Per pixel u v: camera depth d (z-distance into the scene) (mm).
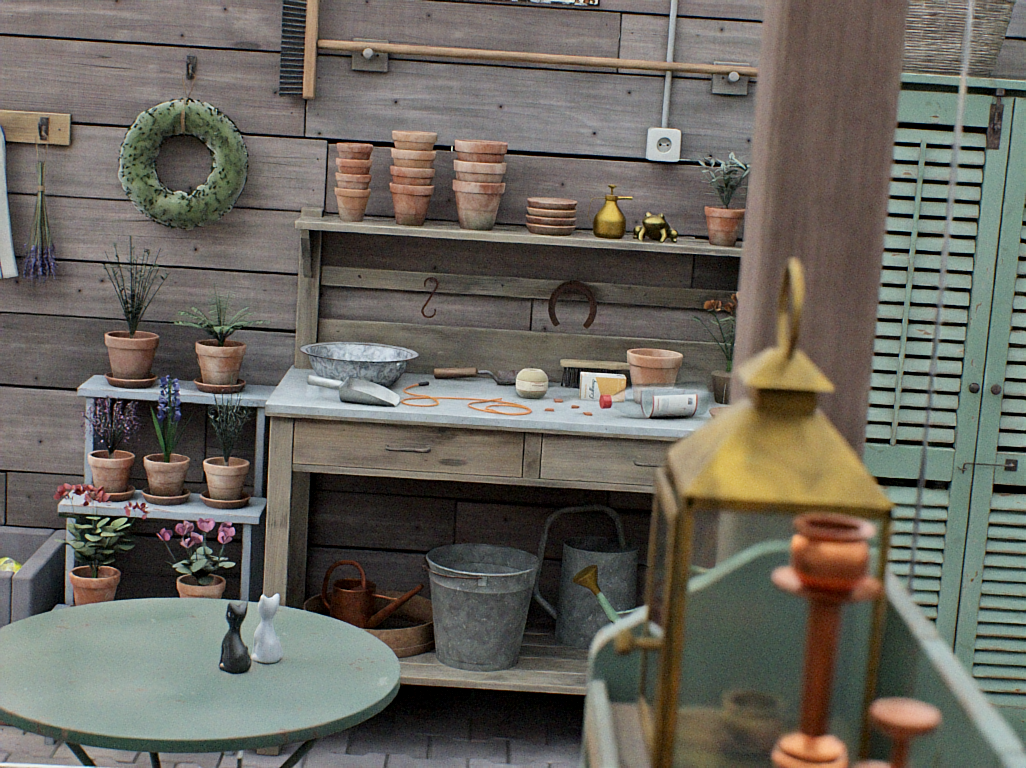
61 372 4926
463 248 4871
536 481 4428
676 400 4466
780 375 864
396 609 4756
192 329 4906
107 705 2797
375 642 3175
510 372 4868
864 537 735
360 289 4890
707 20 4768
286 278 4885
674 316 4901
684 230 4863
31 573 4548
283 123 4813
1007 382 4540
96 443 4808
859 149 1015
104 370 4925
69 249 4870
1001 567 4626
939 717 800
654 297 4870
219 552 5013
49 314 4903
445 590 4558
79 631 3132
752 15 4765
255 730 2734
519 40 4775
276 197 4845
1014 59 4787
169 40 4774
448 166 4833
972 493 4572
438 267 4880
